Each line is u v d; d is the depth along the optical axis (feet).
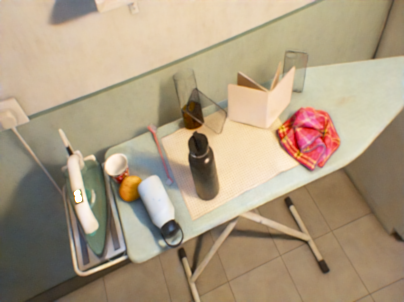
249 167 3.740
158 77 3.981
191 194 3.648
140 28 3.522
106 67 3.660
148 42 3.653
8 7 3.000
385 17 4.810
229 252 6.378
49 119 3.819
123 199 3.656
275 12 4.035
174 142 3.998
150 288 6.208
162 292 6.154
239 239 6.479
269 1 3.908
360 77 4.195
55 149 4.111
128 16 3.399
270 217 6.633
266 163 3.742
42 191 4.472
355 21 4.634
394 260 6.077
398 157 5.397
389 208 6.002
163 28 3.615
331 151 3.728
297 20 4.237
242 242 6.446
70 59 3.466
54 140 4.023
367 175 6.273
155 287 6.207
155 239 3.448
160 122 4.448
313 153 3.662
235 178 3.690
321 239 6.346
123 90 3.919
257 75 4.569
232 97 3.803
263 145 3.859
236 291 6.040
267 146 3.849
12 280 5.451
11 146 3.873
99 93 3.830
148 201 3.393
